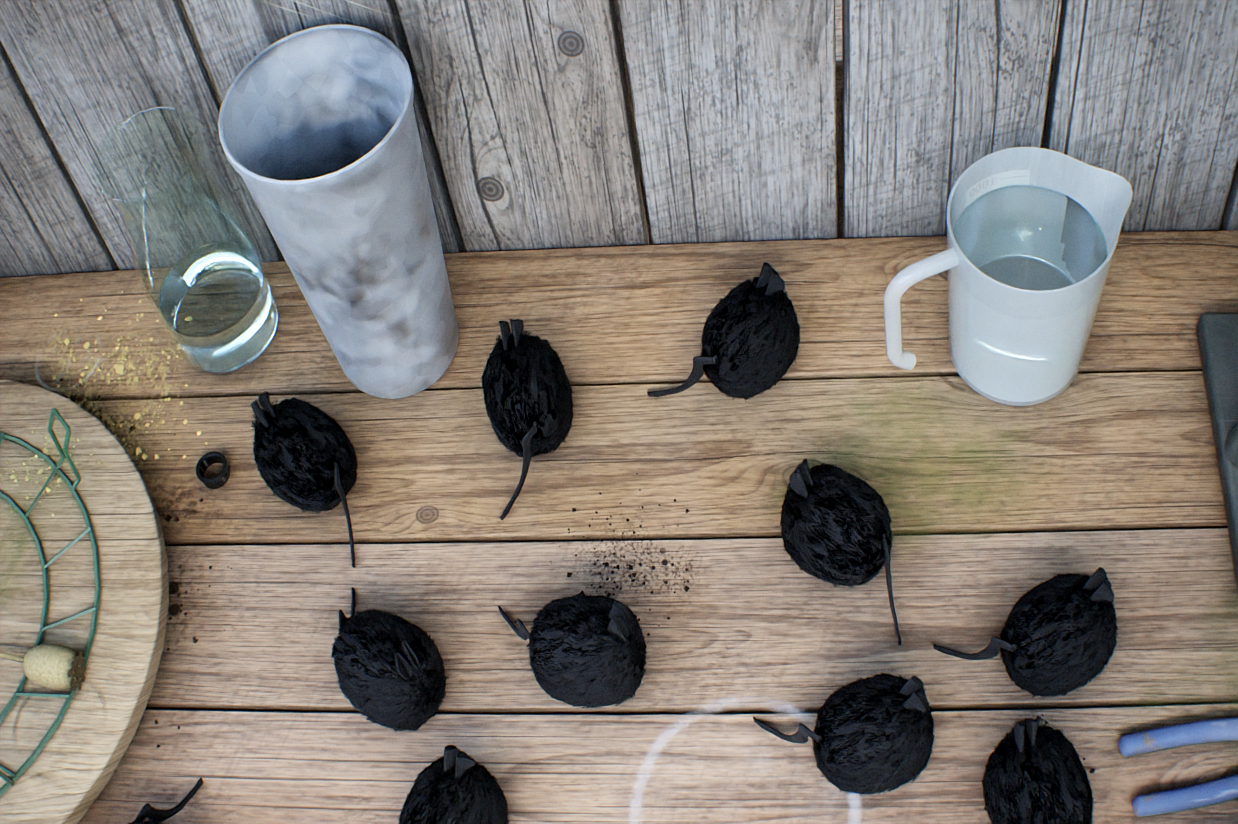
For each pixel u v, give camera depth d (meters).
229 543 1.147
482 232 1.236
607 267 1.227
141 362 1.235
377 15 1.059
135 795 1.048
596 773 1.021
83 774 1.015
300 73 1.057
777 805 0.996
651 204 1.201
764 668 1.044
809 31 1.053
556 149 1.158
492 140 1.153
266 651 1.092
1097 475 1.087
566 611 1.011
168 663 1.096
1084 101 1.088
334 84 1.072
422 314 1.123
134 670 1.050
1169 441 1.094
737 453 1.130
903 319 1.171
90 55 1.095
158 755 1.061
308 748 1.052
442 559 1.114
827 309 1.184
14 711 1.044
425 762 1.038
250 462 1.174
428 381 1.182
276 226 1.027
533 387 1.102
